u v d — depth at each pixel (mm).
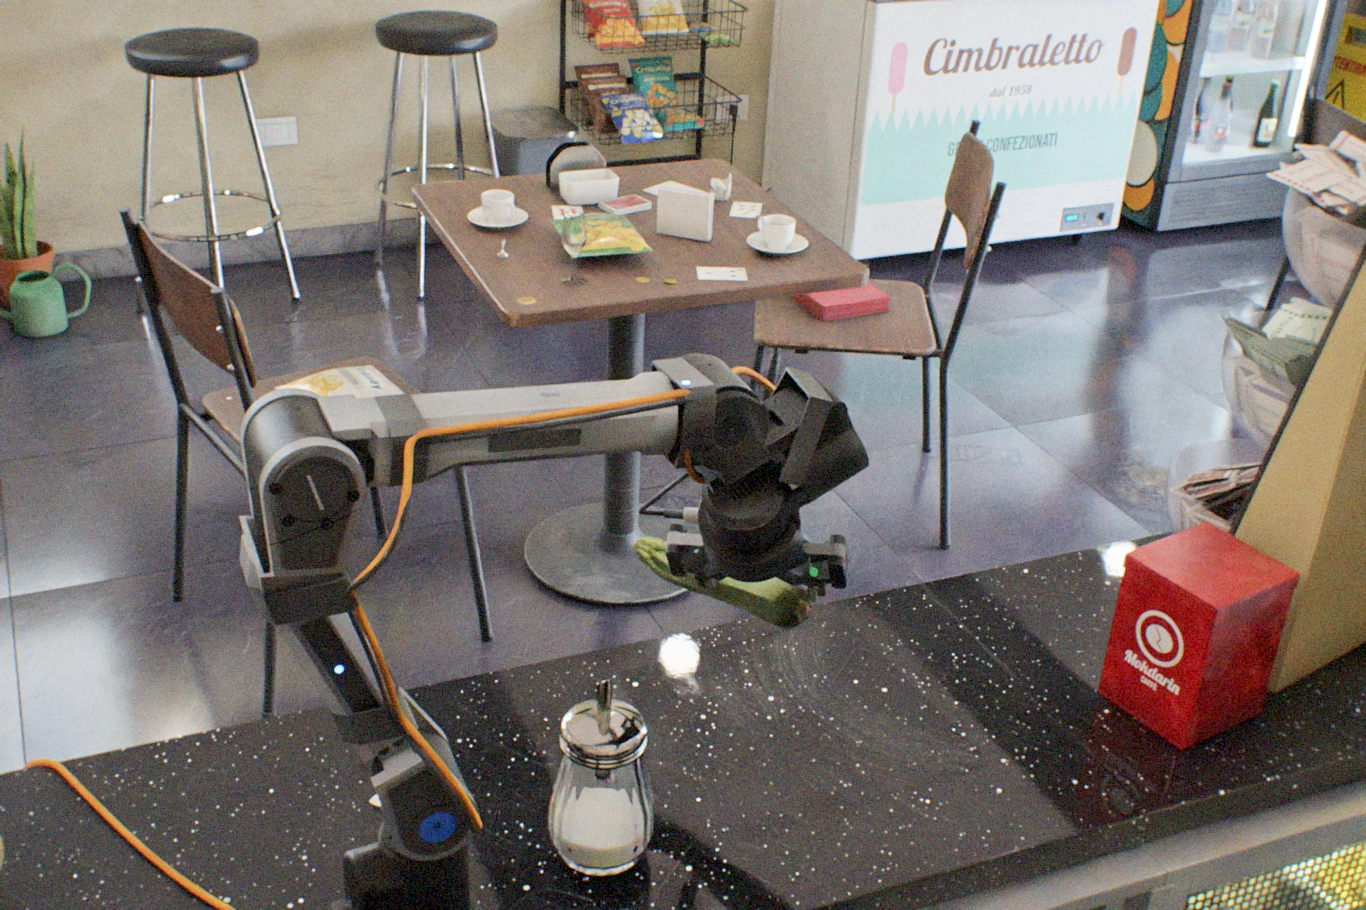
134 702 2879
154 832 1244
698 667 1467
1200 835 1341
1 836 1234
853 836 1271
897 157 4693
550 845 1249
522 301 2682
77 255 4579
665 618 3185
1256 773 1362
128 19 4348
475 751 1347
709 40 4687
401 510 940
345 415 953
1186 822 1336
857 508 3609
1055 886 1280
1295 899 1431
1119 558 1668
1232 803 1349
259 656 3018
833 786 1325
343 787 1300
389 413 961
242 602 3177
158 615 3126
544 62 4869
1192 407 4148
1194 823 1341
